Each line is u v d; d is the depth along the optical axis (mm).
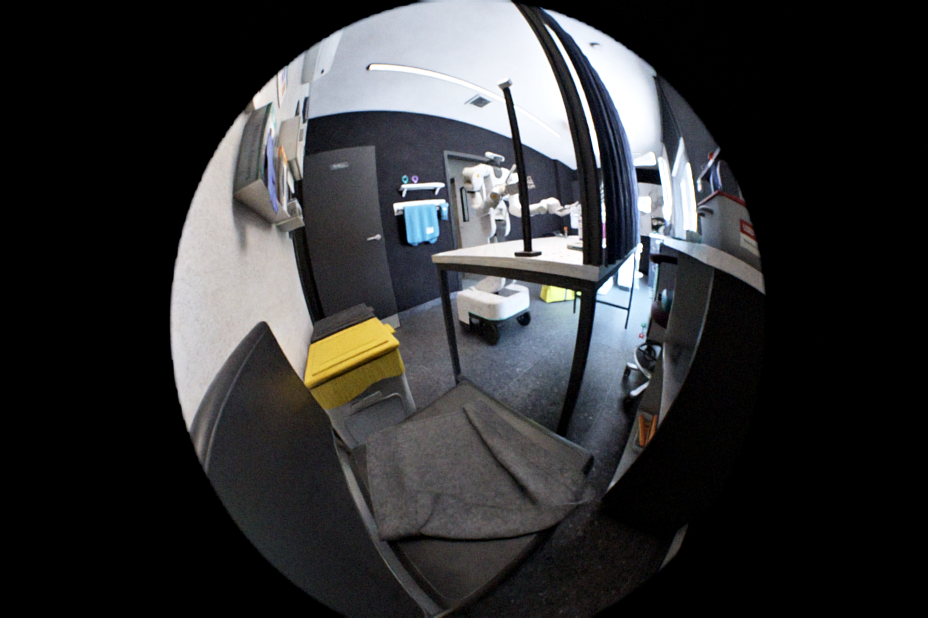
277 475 76
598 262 336
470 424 443
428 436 420
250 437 69
